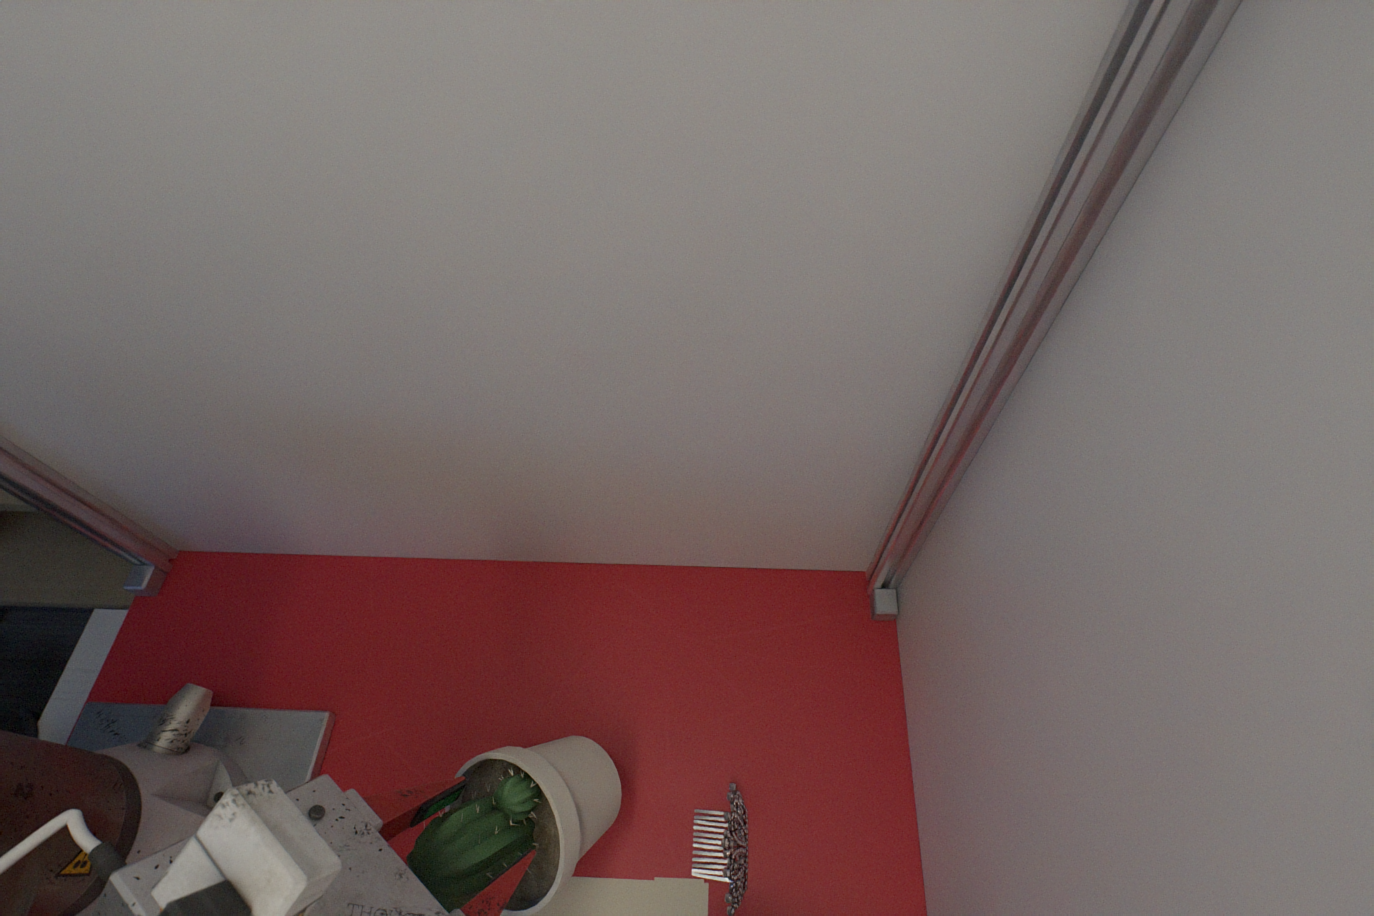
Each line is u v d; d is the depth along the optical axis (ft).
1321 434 0.527
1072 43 0.717
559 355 1.168
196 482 1.602
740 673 1.741
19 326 1.163
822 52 0.735
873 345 1.115
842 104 0.782
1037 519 1.001
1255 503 0.591
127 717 1.675
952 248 0.945
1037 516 1.001
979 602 1.219
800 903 1.491
